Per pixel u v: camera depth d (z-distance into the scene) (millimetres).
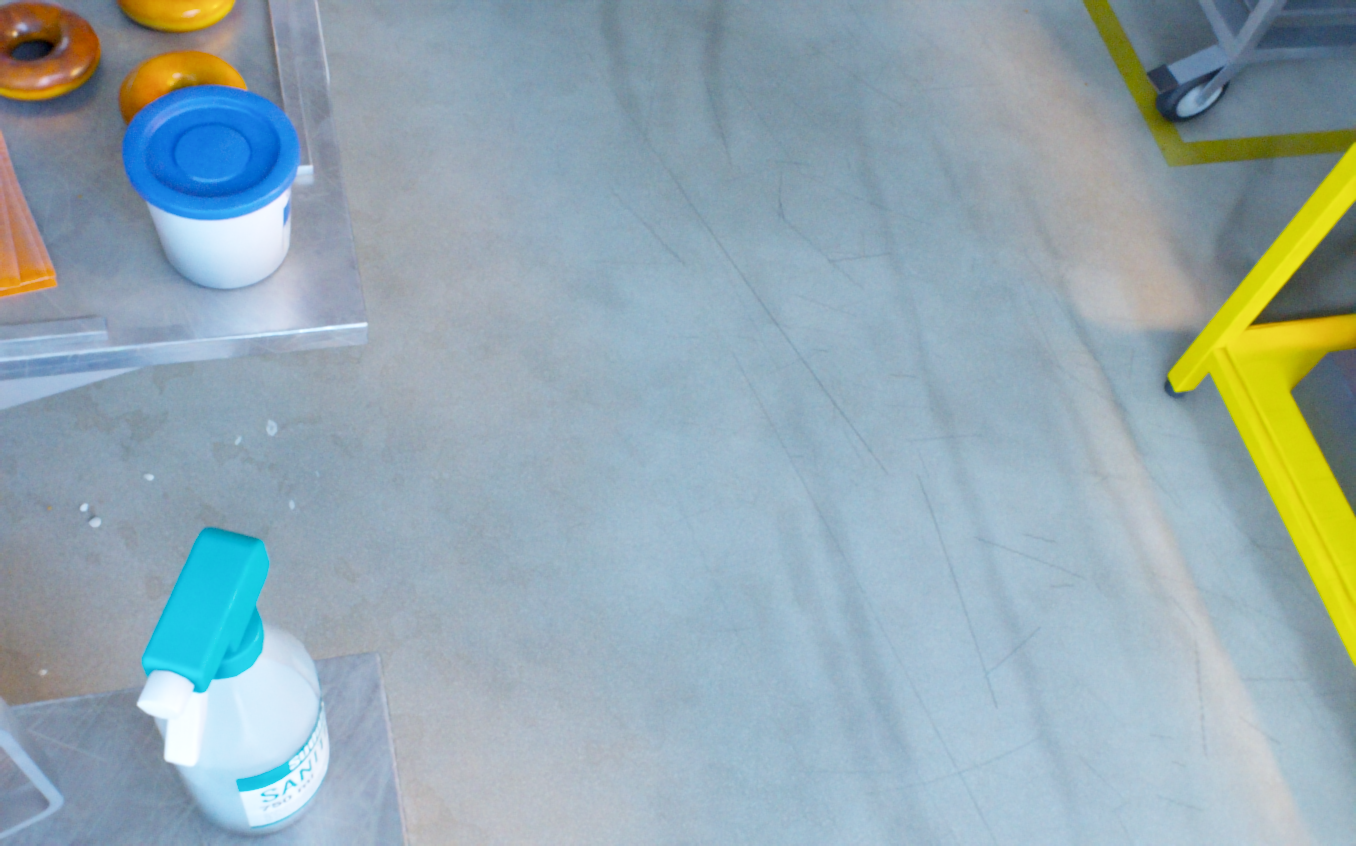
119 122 1044
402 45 2299
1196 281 2292
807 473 1998
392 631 1788
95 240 988
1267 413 1982
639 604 1858
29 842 762
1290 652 1965
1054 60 2510
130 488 1835
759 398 2051
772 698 1818
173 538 1809
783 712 1810
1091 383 2154
